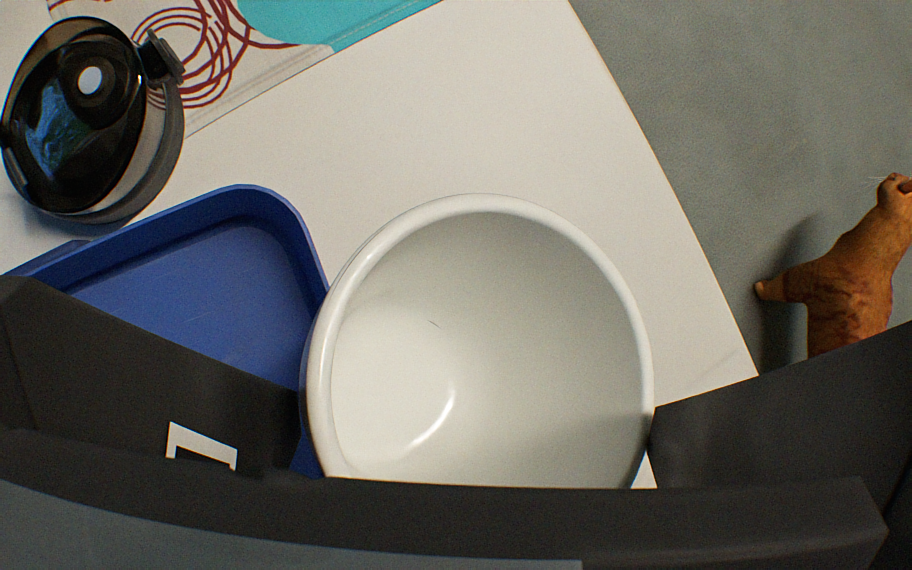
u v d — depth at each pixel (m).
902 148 1.218
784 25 1.138
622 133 0.293
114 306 0.248
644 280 0.298
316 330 0.107
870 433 0.052
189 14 0.251
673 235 0.301
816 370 0.064
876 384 0.052
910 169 1.226
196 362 0.082
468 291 0.160
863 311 0.889
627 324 0.137
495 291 0.156
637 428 0.134
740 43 1.117
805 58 1.151
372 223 0.272
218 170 0.258
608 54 1.063
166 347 0.073
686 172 1.100
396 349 0.171
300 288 0.263
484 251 0.143
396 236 0.115
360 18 0.266
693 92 1.098
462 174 0.279
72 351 0.053
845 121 1.177
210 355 0.257
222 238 0.256
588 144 0.290
